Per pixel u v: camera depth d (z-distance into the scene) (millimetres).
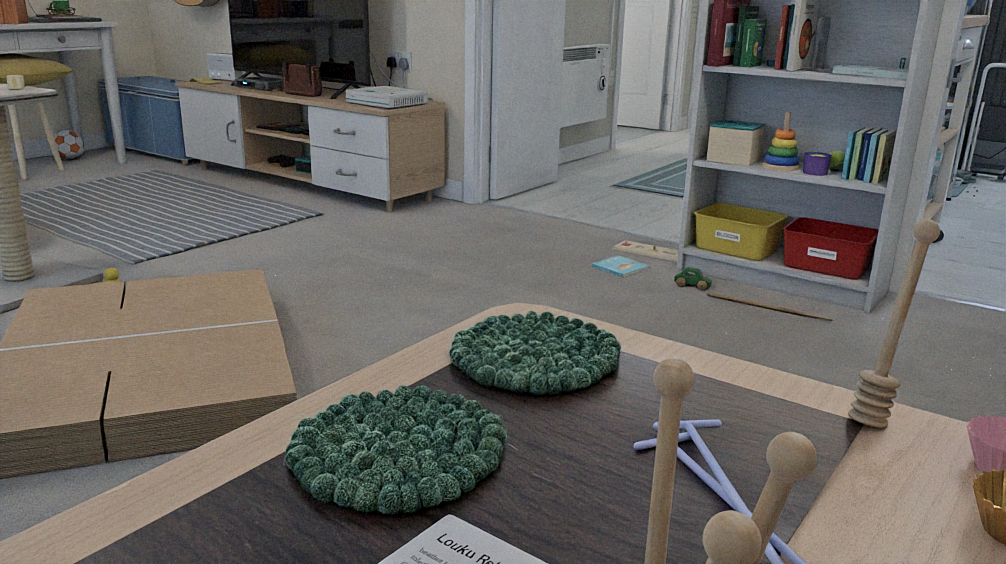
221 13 4568
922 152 2675
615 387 472
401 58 3848
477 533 343
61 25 4052
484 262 3050
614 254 3177
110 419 1710
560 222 3590
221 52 4656
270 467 387
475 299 2689
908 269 422
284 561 324
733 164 2813
